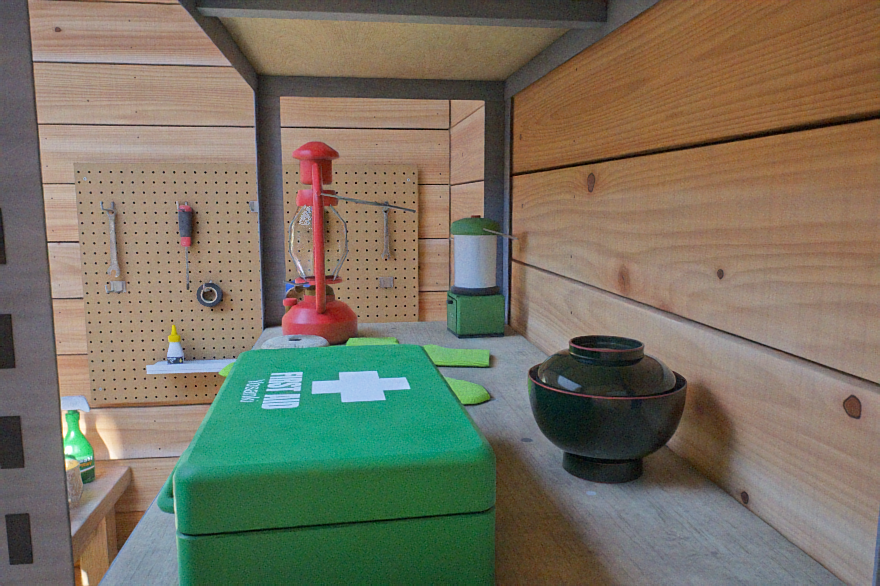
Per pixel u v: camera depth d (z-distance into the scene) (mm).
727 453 499
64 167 1669
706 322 524
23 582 253
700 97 526
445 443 346
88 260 1681
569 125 836
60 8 1620
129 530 1815
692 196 542
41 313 240
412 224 1779
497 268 1182
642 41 627
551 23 691
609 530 427
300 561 324
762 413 456
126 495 1799
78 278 1710
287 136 1731
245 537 317
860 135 363
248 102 1706
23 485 248
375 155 1768
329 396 430
